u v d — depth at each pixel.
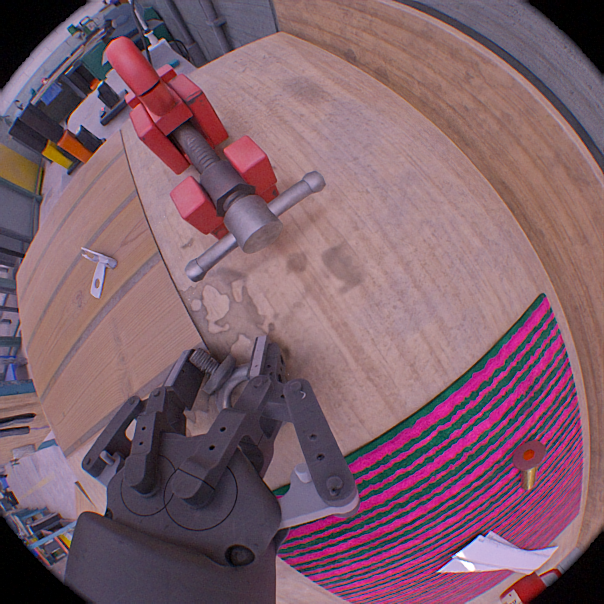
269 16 0.204
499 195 0.158
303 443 0.080
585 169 0.063
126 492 0.064
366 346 0.160
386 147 0.172
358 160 0.173
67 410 0.181
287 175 0.177
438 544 0.130
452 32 0.073
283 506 0.065
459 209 0.161
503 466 0.133
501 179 0.144
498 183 0.150
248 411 0.098
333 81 0.184
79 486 0.335
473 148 0.150
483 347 0.151
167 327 0.173
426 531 0.134
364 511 0.144
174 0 0.268
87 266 0.190
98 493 0.172
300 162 0.177
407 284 0.161
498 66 0.070
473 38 0.073
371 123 0.175
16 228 1.086
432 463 0.143
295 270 0.169
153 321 0.175
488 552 0.111
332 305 0.165
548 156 0.087
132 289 0.180
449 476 0.139
